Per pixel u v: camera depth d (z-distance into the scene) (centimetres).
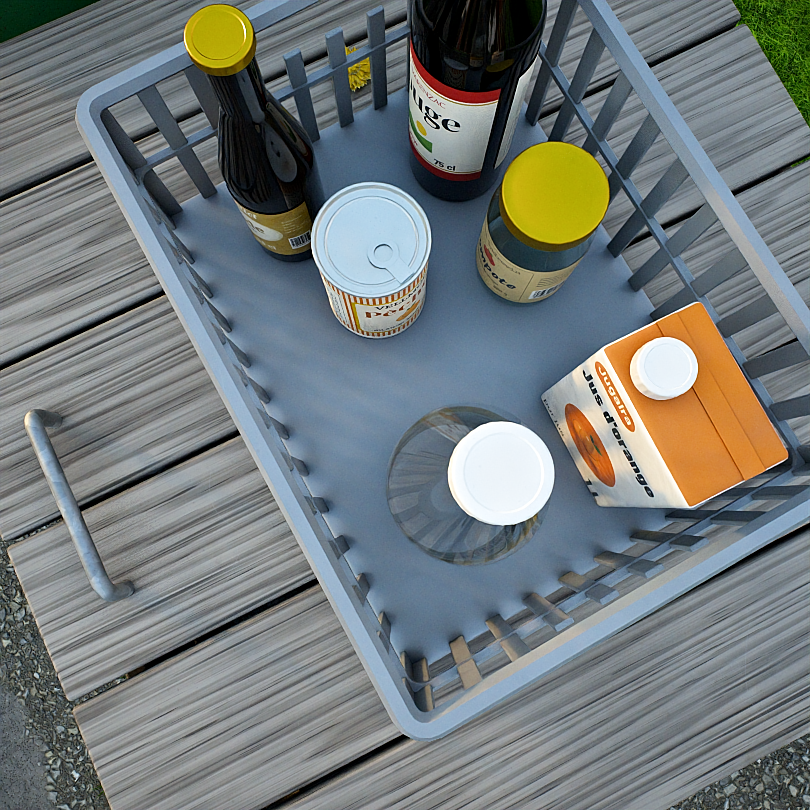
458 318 53.7
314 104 57.4
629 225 49.7
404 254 43.5
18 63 57.8
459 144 46.0
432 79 40.5
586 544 51.3
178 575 52.1
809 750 128.1
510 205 41.5
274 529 52.6
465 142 45.7
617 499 45.8
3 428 53.6
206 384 54.1
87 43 58.1
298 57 45.4
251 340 53.4
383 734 50.6
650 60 58.2
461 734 50.6
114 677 51.2
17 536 52.9
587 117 47.8
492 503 22.6
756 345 54.7
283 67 58.0
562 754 50.4
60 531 52.5
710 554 36.0
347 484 51.9
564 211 41.5
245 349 53.3
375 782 50.1
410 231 43.7
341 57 47.7
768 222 56.1
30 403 53.9
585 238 42.0
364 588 46.7
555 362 53.2
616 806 49.9
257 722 50.7
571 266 45.7
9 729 128.3
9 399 53.9
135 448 53.4
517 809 49.9
